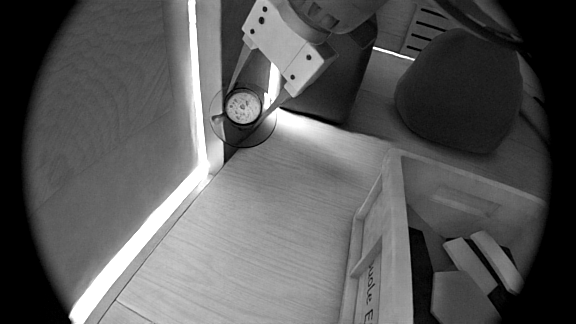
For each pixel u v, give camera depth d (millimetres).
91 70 232
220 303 301
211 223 394
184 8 343
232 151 556
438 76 624
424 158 335
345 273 360
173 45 351
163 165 425
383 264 218
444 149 713
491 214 340
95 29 217
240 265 346
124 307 272
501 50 554
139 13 264
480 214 350
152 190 414
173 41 348
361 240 379
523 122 1127
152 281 306
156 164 405
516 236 343
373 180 544
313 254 378
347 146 638
